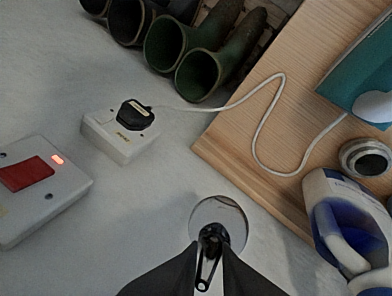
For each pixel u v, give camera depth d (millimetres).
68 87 330
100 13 551
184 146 390
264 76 349
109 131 258
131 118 269
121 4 556
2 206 152
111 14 552
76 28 506
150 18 545
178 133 412
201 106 582
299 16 297
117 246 200
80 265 173
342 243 238
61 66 361
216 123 421
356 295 210
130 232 216
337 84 264
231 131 415
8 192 160
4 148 183
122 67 489
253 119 387
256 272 85
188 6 704
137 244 211
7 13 388
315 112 341
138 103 301
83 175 206
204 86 674
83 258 178
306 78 326
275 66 336
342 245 237
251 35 673
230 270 90
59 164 200
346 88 254
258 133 391
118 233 209
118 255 194
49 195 174
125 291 66
